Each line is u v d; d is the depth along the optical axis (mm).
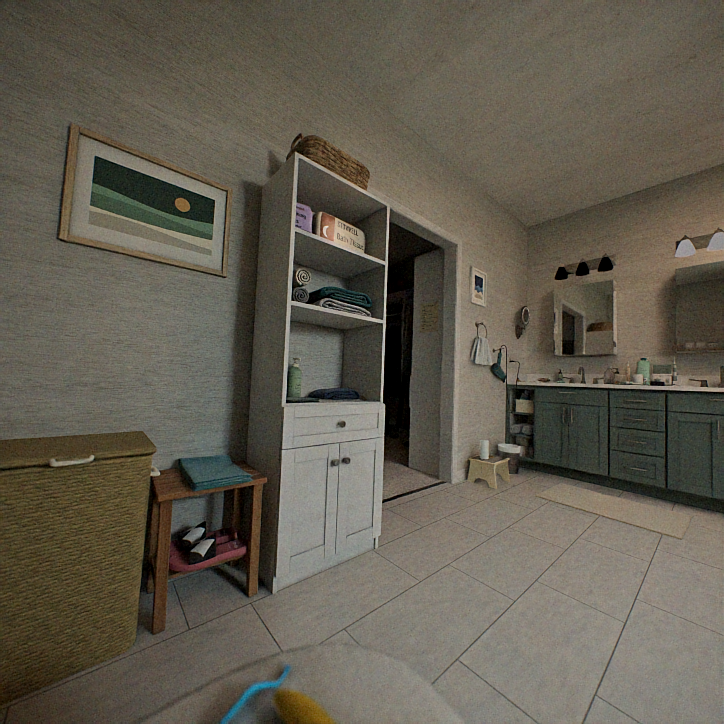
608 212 3087
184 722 346
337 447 1372
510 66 1820
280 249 1325
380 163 2099
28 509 775
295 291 1320
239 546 1188
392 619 1086
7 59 989
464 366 2741
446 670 897
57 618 810
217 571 1313
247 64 1510
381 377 1582
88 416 1114
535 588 1279
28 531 775
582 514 2045
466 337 2770
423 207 2396
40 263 1038
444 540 1649
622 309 2959
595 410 2637
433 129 2310
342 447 1390
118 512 896
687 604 1203
